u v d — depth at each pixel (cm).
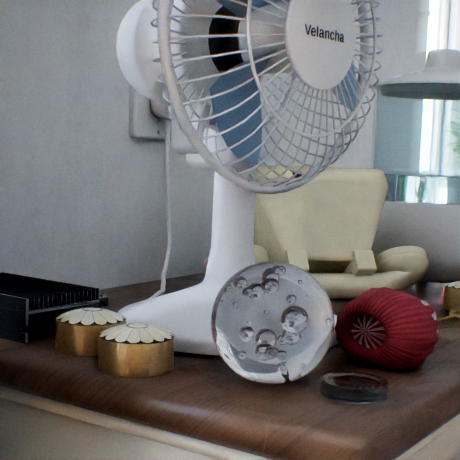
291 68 61.8
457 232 94.7
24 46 78.2
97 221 88.6
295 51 57.3
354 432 43.8
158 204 96.8
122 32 68.0
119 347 52.8
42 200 81.8
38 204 81.4
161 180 96.9
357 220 86.0
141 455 53.2
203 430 48.0
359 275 85.2
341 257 85.2
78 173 85.6
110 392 51.9
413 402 49.6
